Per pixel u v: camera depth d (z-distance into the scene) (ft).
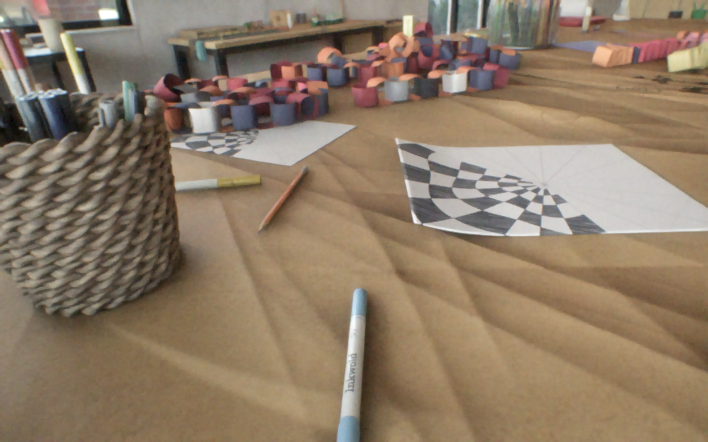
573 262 1.389
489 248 1.473
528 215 1.659
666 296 1.233
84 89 2.243
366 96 3.032
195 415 0.937
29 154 0.939
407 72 4.020
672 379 0.984
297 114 2.764
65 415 0.947
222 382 1.012
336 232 1.593
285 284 1.331
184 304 1.261
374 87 3.032
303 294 1.287
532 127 2.610
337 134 2.567
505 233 1.545
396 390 0.980
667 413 0.909
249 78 4.162
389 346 1.097
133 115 1.192
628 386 0.970
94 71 9.794
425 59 3.925
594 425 0.889
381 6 15.960
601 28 7.149
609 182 1.900
